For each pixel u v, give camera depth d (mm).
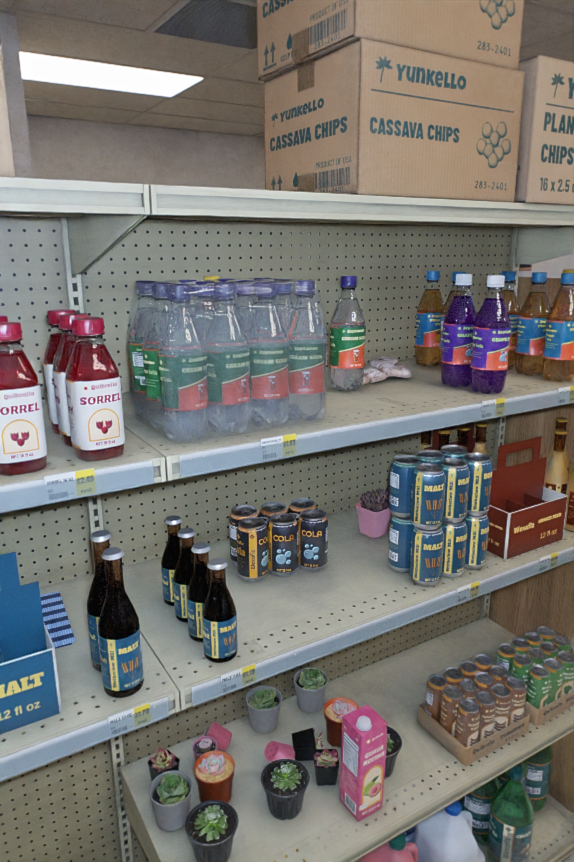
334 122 972
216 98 4525
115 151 5420
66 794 1447
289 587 1286
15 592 930
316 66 990
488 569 1356
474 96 1026
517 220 1134
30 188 730
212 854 1228
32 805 1409
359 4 891
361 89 915
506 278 1462
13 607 933
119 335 1275
